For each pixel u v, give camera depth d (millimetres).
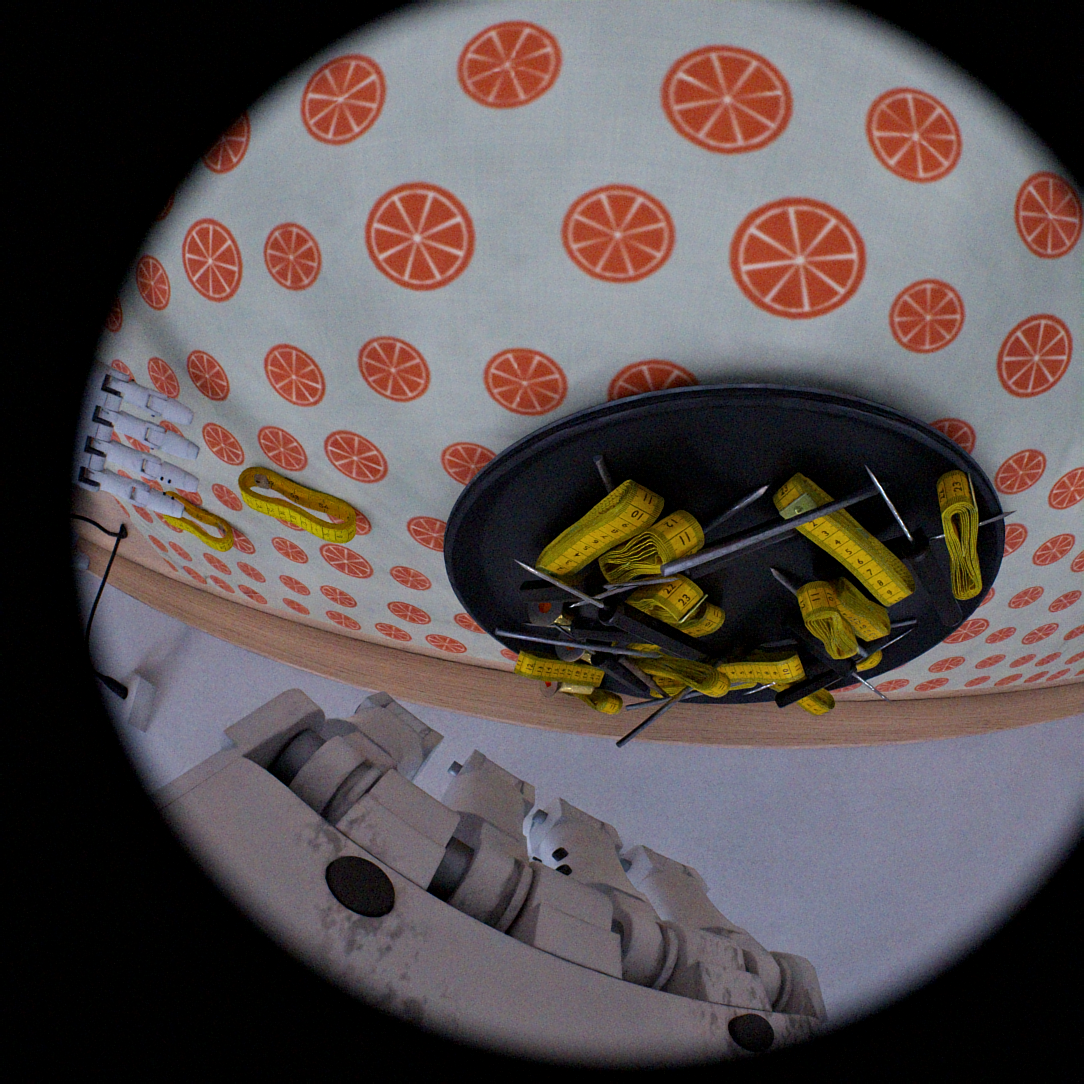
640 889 75
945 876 415
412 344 213
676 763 522
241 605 545
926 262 155
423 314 200
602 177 149
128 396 179
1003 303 158
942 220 139
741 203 152
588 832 78
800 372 210
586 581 281
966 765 515
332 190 147
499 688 539
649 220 162
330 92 109
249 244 160
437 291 191
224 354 214
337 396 241
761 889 427
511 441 261
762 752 534
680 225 163
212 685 482
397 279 185
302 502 312
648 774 512
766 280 177
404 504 314
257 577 455
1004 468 234
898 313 177
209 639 521
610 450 254
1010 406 200
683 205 156
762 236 162
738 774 517
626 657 393
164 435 208
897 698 557
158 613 520
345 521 328
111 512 408
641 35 103
